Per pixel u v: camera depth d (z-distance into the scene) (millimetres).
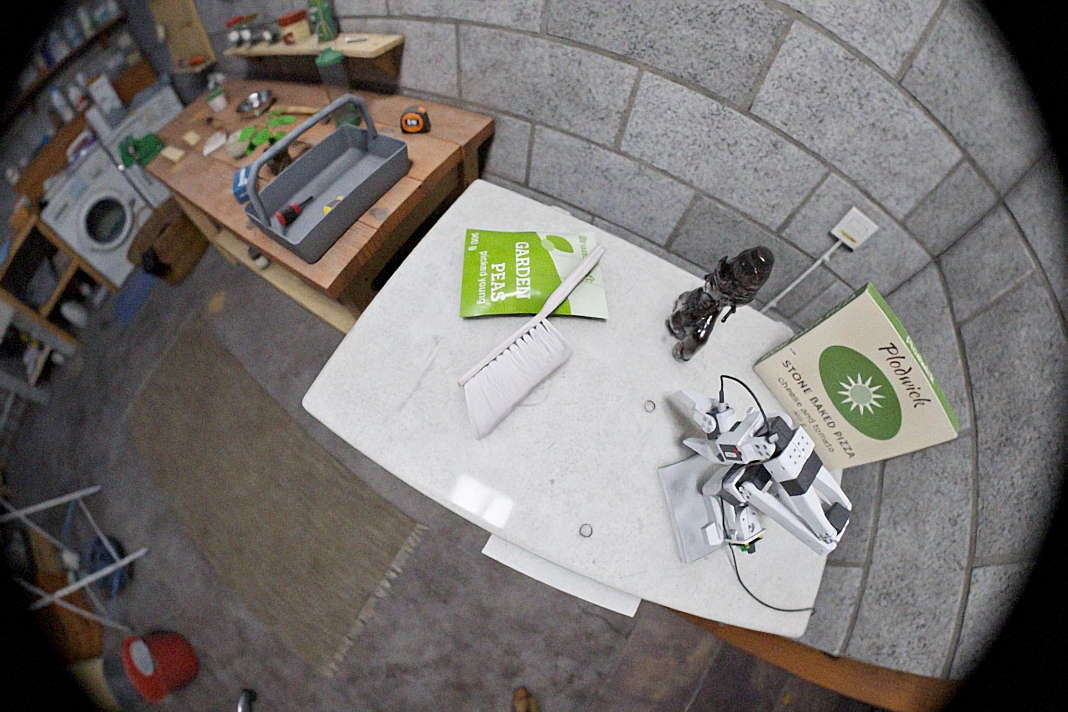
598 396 536
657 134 657
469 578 1068
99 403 1099
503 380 474
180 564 878
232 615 840
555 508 457
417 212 817
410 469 466
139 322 1361
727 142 584
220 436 1171
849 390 397
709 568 418
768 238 702
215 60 956
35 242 830
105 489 909
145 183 1350
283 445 1204
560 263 575
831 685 260
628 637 984
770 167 569
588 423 516
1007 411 183
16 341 783
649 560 426
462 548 1117
